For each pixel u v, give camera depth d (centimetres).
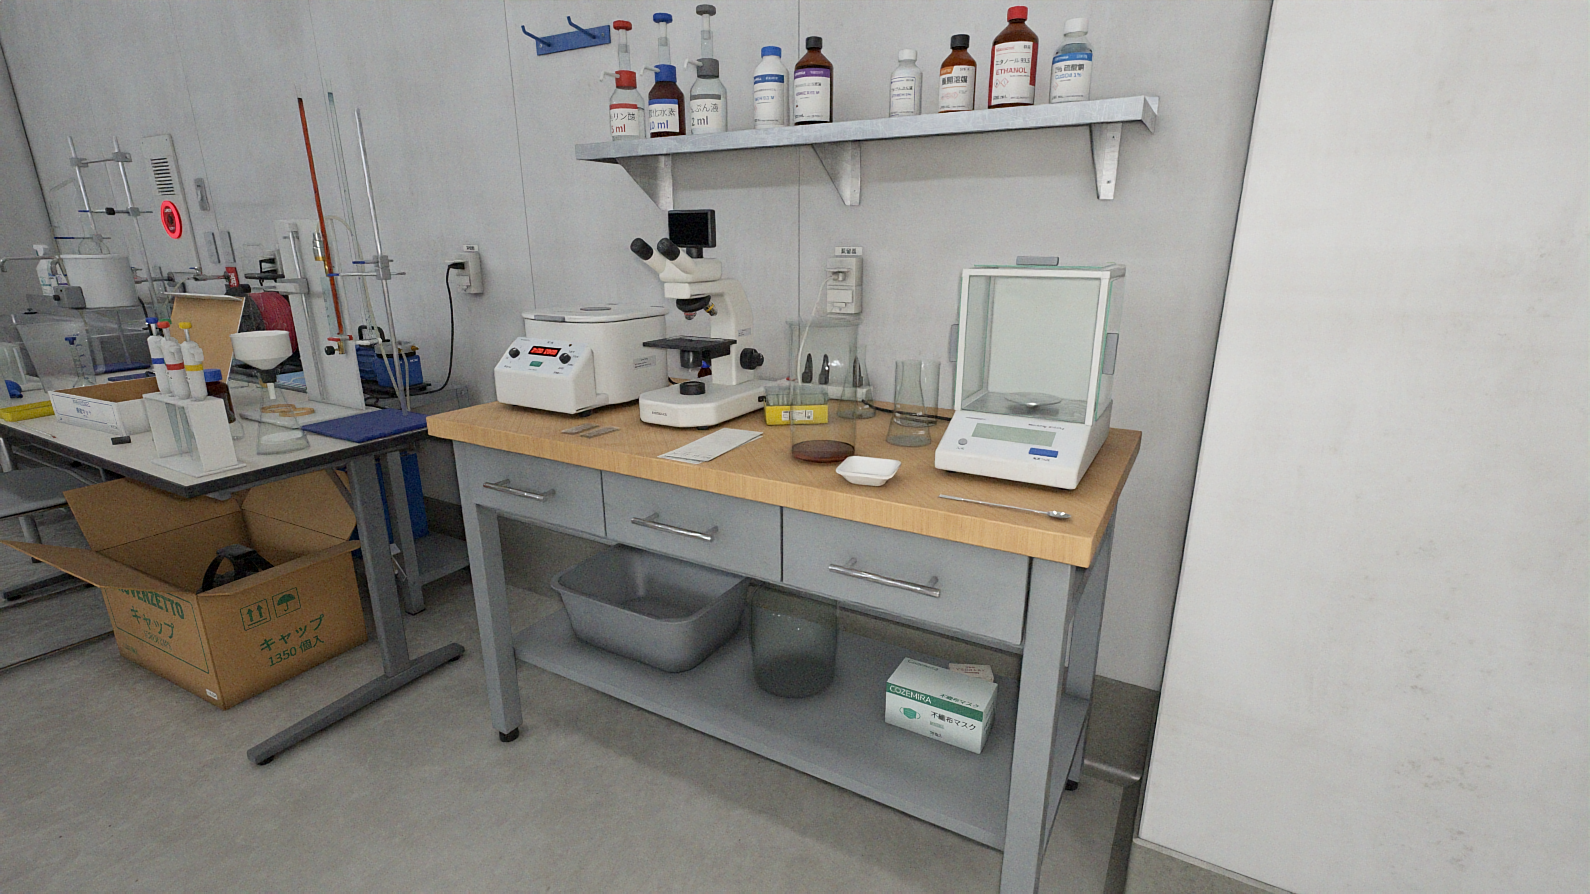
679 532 124.4
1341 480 94.6
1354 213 87.3
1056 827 153.4
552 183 209.8
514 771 169.8
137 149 325.5
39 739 181.1
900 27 151.9
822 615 199.1
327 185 263.0
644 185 183.9
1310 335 92.4
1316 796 105.6
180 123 302.1
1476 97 79.8
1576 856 92.2
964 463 113.6
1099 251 143.8
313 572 207.5
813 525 115.7
